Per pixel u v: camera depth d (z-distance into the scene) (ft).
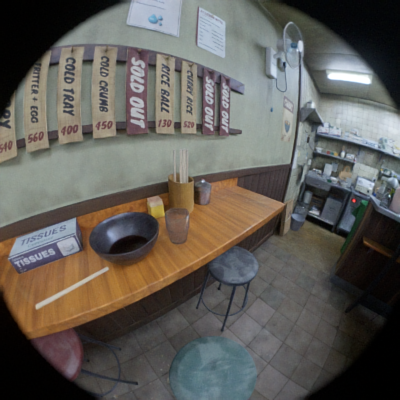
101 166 1.335
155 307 2.818
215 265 2.376
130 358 1.961
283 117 3.402
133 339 2.384
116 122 1.217
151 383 1.550
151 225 1.254
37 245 0.782
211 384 0.813
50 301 0.575
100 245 1.005
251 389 0.736
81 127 0.989
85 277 0.847
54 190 1.066
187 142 1.919
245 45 1.729
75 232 1.028
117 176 1.495
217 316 3.124
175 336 2.605
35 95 0.563
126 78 1.029
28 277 0.655
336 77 3.235
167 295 2.925
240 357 1.073
